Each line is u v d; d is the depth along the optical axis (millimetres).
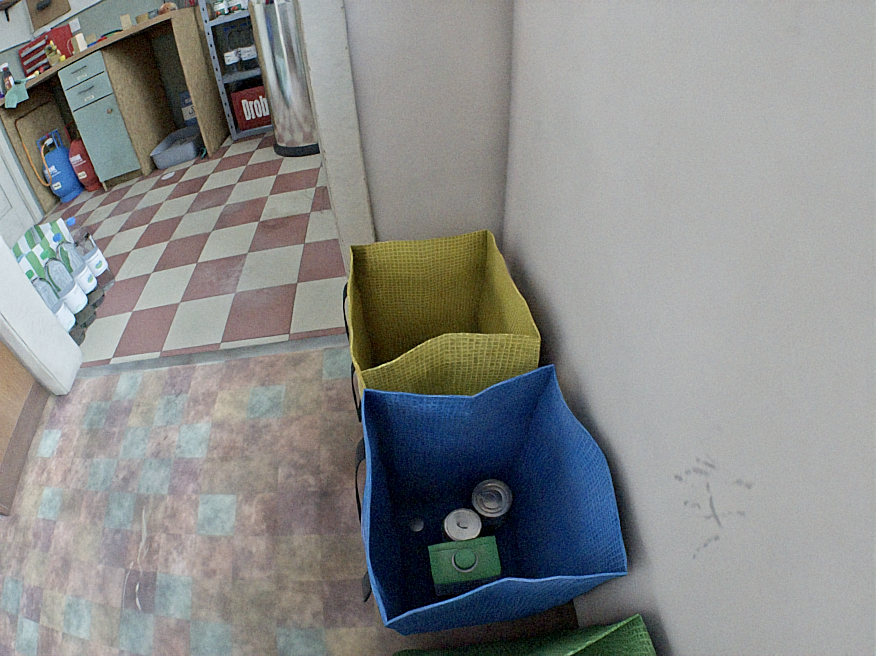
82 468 761
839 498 123
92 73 1402
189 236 1419
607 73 293
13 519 635
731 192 192
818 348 142
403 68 516
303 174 1680
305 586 625
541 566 567
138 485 745
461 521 597
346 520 713
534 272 606
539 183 522
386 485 660
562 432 482
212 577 623
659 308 294
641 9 216
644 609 317
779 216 158
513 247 701
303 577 636
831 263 128
